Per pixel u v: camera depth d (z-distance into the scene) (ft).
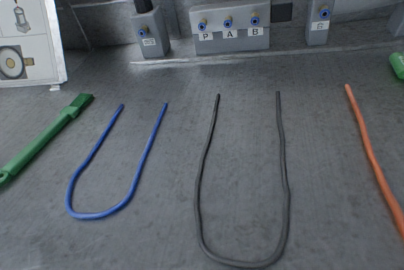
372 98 1.129
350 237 0.741
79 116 1.445
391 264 0.688
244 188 0.919
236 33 1.516
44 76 1.735
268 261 0.716
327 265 0.701
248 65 1.511
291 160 0.970
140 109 1.388
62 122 1.386
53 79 1.724
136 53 1.853
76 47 2.192
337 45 1.444
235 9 1.424
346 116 1.080
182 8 1.797
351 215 0.785
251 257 0.750
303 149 0.997
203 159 1.030
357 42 1.428
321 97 1.194
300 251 0.737
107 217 0.936
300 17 1.693
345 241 0.736
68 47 2.208
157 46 1.674
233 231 0.815
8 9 1.685
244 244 0.780
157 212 0.913
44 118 1.497
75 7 1.943
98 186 1.049
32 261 0.868
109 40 2.085
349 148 0.962
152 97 1.452
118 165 1.114
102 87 1.637
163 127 1.244
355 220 0.772
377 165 0.869
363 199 0.814
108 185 1.044
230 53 1.601
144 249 0.825
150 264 0.787
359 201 0.811
